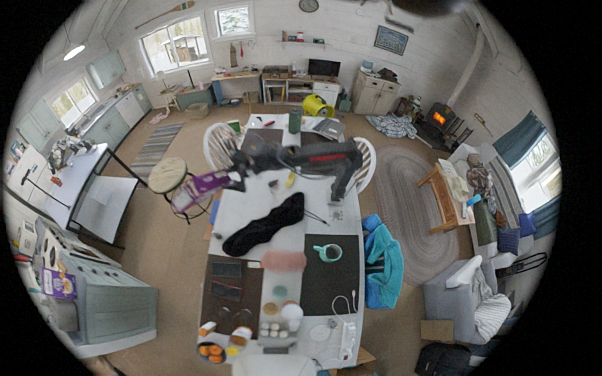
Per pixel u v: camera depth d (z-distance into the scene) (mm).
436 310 758
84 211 1269
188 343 801
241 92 2943
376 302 541
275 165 509
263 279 662
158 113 2970
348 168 567
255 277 665
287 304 498
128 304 665
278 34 1828
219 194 1252
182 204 505
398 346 710
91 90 1421
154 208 1629
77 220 1167
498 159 1029
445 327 521
